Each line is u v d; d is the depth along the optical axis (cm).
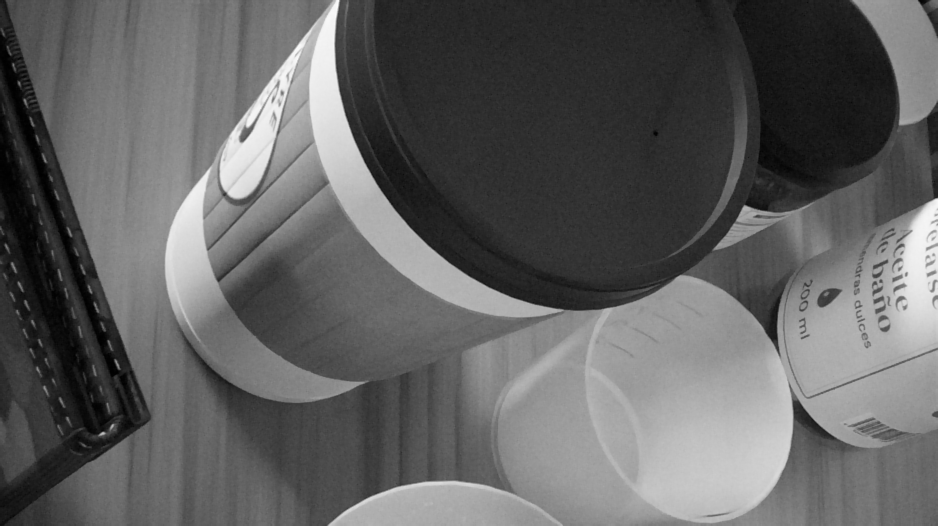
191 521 42.5
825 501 54.2
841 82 48.3
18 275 28.9
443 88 32.6
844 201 58.4
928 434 57.6
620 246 34.2
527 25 34.3
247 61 47.1
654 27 36.4
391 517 16.9
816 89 47.6
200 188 42.2
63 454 29.7
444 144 32.3
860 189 59.0
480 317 35.7
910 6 56.6
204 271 41.2
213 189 40.1
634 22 36.1
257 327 40.1
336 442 45.4
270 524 43.7
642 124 35.4
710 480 47.7
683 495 48.1
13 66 30.0
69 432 29.0
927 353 48.1
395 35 32.3
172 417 43.0
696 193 35.7
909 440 57.0
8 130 29.7
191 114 45.6
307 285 37.2
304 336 39.2
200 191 42.0
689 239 35.3
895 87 49.5
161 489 42.3
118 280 43.2
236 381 43.6
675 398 52.1
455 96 32.7
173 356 43.5
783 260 56.1
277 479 44.1
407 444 46.6
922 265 47.8
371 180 33.0
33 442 30.6
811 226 57.2
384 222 33.6
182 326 43.4
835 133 47.5
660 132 35.6
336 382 42.4
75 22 44.4
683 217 35.3
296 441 44.8
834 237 57.6
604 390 50.7
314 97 34.4
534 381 46.0
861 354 49.9
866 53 49.2
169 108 45.3
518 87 33.7
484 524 17.0
